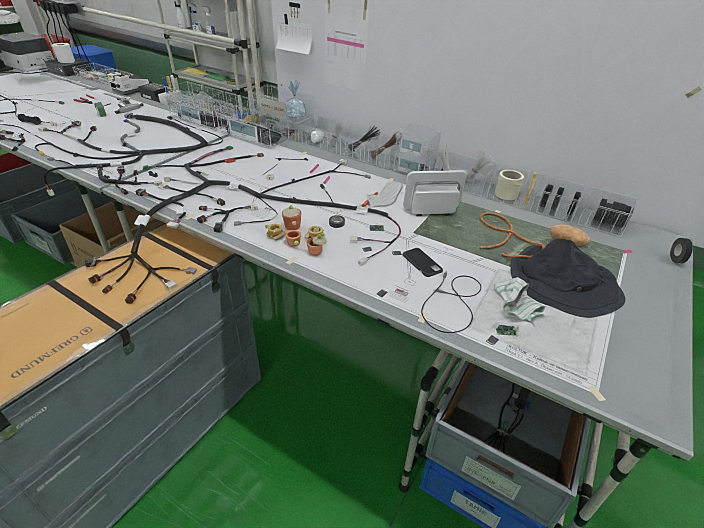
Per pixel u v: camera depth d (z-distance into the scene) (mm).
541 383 1134
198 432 1926
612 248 1624
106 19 5168
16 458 1236
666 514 1784
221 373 1891
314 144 2294
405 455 1927
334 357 2342
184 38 3974
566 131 1755
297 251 1547
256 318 2552
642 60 1521
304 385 2195
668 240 1681
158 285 1525
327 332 2483
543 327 1291
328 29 2070
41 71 3061
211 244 1726
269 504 1750
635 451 1086
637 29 1487
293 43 2199
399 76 2003
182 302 1534
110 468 1550
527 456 1456
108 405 1439
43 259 2917
